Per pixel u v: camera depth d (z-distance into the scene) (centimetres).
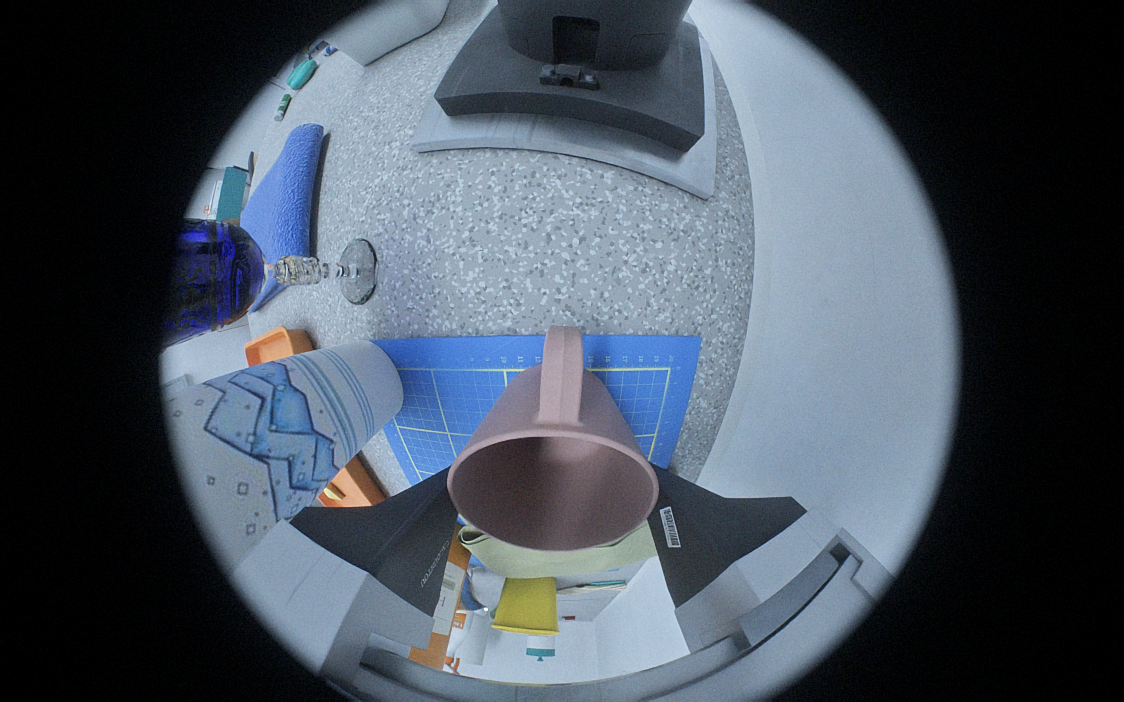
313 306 9.9
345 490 17.2
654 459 13.2
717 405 12.2
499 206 8.7
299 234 6.7
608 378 11.2
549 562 14.3
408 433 12.7
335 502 18.9
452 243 9.2
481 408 11.8
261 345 10.3
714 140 6.2
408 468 14.0
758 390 10.5
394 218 8.5
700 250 9.2
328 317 10.2
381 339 10.8
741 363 11.2
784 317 8.3
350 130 5.6
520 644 36.4
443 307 10.3
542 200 8.6
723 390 11.9
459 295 10.1
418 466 13.8
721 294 9.9
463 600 14.6
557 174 8.2
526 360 10.9
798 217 5.8
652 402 11.7
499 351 10.7
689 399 12.0
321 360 6.4
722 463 13.2
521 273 9.8
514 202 8.7
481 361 10.9
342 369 7.2
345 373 7.3
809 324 6.6
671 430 12.4
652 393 11.5
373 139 6.4
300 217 6.3
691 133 5.3
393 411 10.8
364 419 7.9
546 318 10.5
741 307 10.1
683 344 10.5
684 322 10.5
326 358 6.7
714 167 6.8
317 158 5.4
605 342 10.5
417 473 14.1
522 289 10.0
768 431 9.2
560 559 14.2
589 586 23.0
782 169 5.4
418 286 9.9
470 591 16.6
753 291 9.7
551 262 9.6
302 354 5.8
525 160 7.9
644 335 10.5
